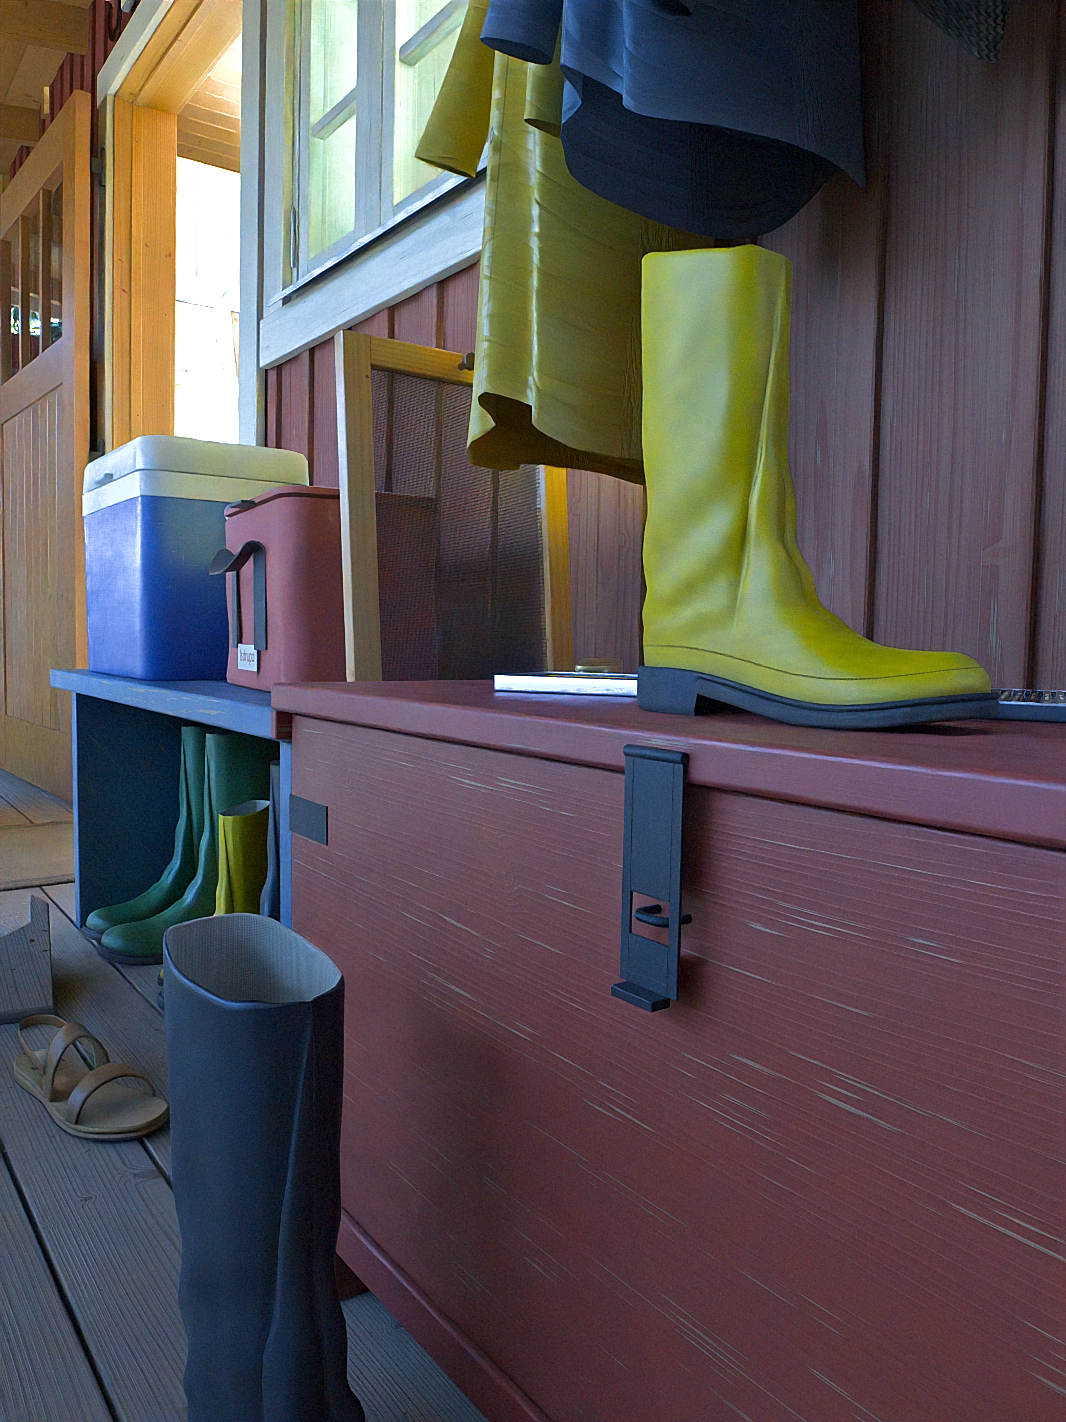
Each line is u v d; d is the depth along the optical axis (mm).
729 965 443
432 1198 658
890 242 866
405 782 670
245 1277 521
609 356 890
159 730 1810
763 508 520
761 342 519
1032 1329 335
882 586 884
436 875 641
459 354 1036
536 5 729
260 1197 515
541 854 551
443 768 631
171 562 1396
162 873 1830
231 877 1539
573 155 766
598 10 697
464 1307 630
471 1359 610
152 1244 849
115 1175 957
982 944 348
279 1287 517
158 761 1813
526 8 726
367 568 966
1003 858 341
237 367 3169
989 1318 348
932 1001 364
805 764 392
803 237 940
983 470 806
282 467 1480
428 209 1461
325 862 773
